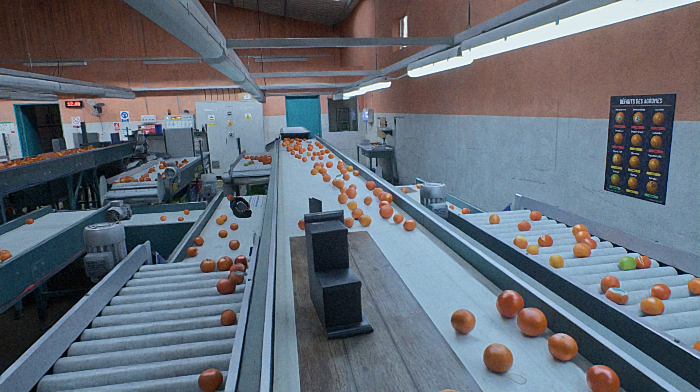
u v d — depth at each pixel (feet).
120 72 36.484
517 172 14.600
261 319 3.136
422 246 5.162
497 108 15.659
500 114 15.474
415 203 6.656
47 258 9.168
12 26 46.785
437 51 8.686
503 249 5.540
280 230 6.069
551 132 12.620
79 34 47.934
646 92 9.270
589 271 5.089
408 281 4.151
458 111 19.098
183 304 4.590
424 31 22.764
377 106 34.848
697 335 3.633
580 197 11.561
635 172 9.677
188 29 4.023
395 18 28.784
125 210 12.687
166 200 17.194
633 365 2.429
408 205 6.711
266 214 6.298
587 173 11.235
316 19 50.035
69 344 3.770
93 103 35.836
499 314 3.442
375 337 3.160
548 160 12.850
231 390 2.781
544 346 2.971
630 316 3.537
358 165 11.157
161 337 3.890
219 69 7.070
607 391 2.396
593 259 5.396
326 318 3.179
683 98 8.430
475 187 17.894
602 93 10.532
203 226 10.063
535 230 6.828
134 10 48.379
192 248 8.005
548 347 2.832
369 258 4.811
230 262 5.486
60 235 9.753
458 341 3.073
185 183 20.679
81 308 4.115
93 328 4.085
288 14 49.615
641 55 9.335
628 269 5.023
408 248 5.109
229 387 2.812
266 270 4.093
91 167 18.356
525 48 13.656
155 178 17.285
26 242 9.865
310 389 2.601
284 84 38.044
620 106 9.980
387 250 5.065
